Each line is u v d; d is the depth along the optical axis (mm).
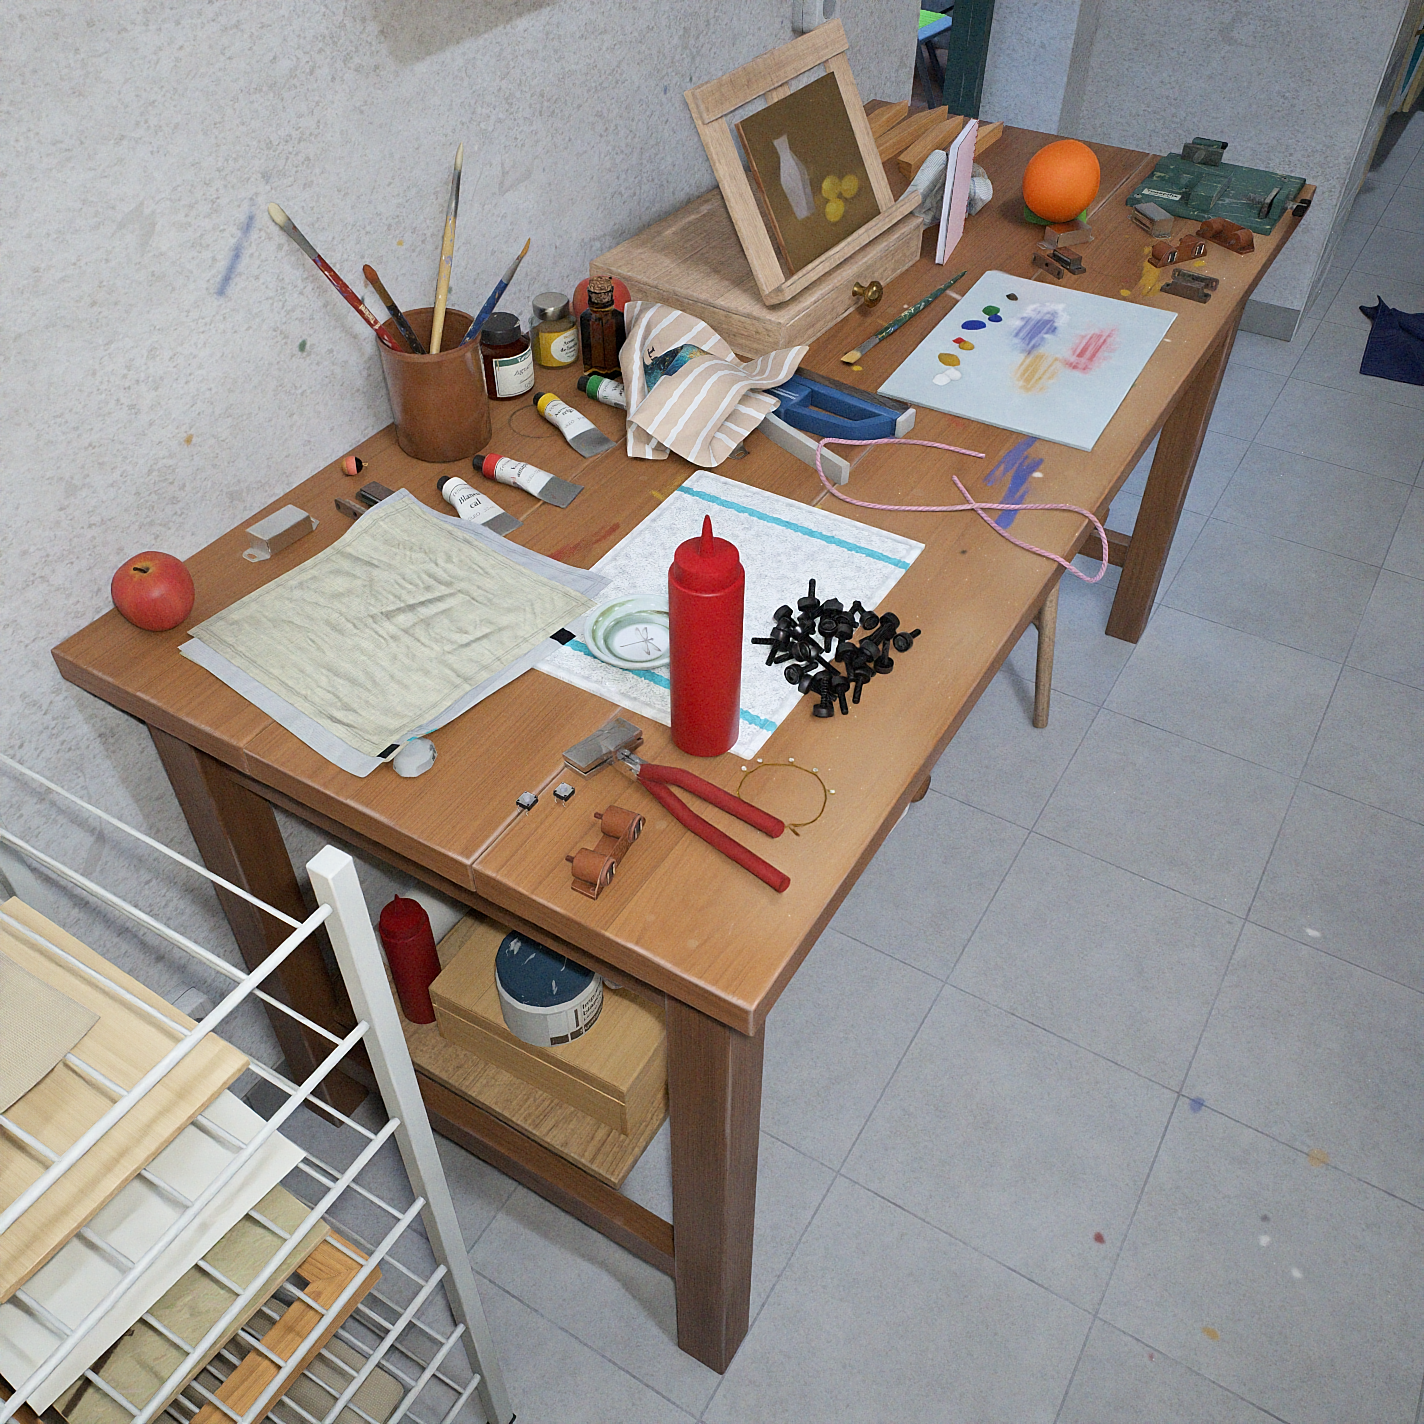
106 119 987
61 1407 913
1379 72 2749
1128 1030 1759
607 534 1231
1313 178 2931
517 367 1384
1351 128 2835
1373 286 3379
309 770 1005
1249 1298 1502
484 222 1399
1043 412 1381
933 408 1394
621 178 1587
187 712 1053
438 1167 1015
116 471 1108
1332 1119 1665
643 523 1236
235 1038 1544
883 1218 1569
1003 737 2170
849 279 1524
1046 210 1677
